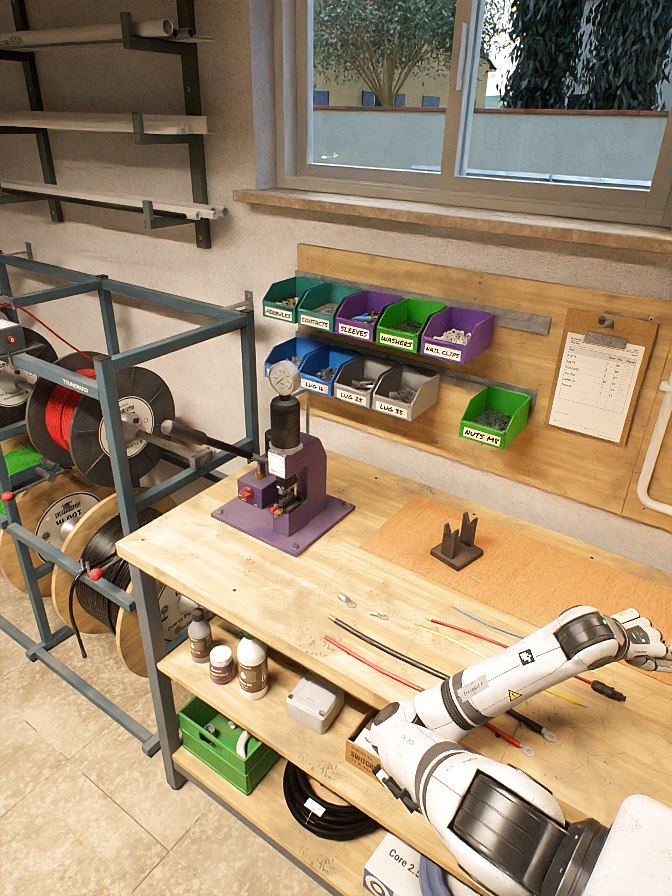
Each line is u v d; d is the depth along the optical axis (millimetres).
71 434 1705
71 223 2126
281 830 1537
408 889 1354
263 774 1650
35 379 2248
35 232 2271
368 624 1165
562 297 1251
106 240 2051
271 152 1623
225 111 1578
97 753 1894
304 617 1178
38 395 1821
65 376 1434
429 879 1341
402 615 1188
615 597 1242
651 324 1166
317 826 1512
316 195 1530
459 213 1298
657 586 1274
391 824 1201
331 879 1441
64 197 1848
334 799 1609
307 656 1102
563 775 905
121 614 1757
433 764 710
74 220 2110
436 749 738
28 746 1910
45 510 2181
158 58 1637
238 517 1443
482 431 1311
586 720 989
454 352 1278
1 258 2278
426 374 1492
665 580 1295
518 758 928
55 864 1614
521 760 925
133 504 1522
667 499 1284
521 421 1352
